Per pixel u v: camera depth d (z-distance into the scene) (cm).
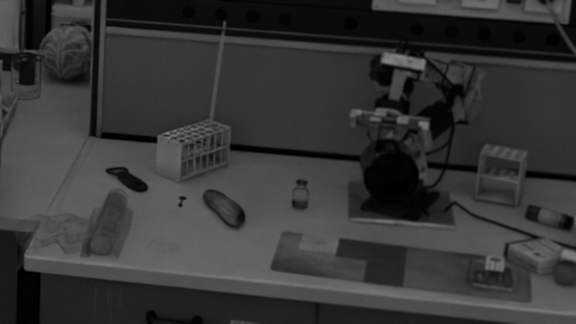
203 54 369.6
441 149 338.3
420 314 303.4
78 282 315.8
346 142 370.0
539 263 309.7
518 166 363.7
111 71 375.6
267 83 368.9
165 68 372.6
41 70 433.4
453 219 335.2
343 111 367.5
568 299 300.8
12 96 401.6
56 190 347.9
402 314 304.2
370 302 301.4
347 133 369.2
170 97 374.9
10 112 389.0
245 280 305.2
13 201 341.0
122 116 379.0
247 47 366.8
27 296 319.2
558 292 303.8
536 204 347.5
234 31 365.8
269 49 365.9
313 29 361.9
